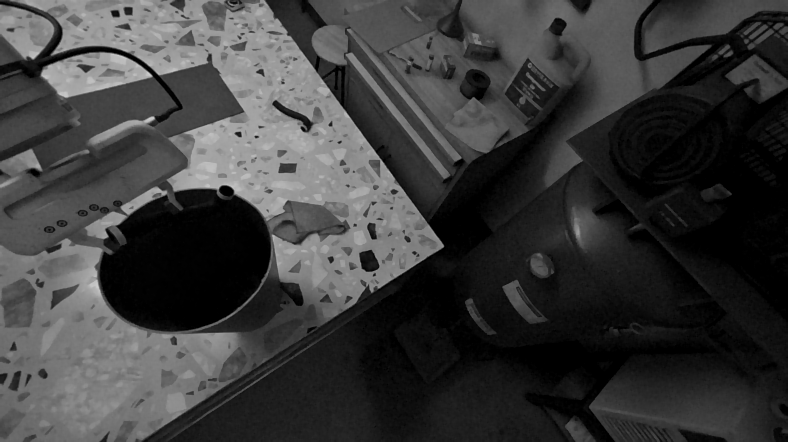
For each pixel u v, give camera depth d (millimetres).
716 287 581
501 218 1757
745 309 574
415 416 1484
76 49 317
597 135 686
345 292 905
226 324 513
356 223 999
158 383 727
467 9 1304
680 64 858
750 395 868
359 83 1434
